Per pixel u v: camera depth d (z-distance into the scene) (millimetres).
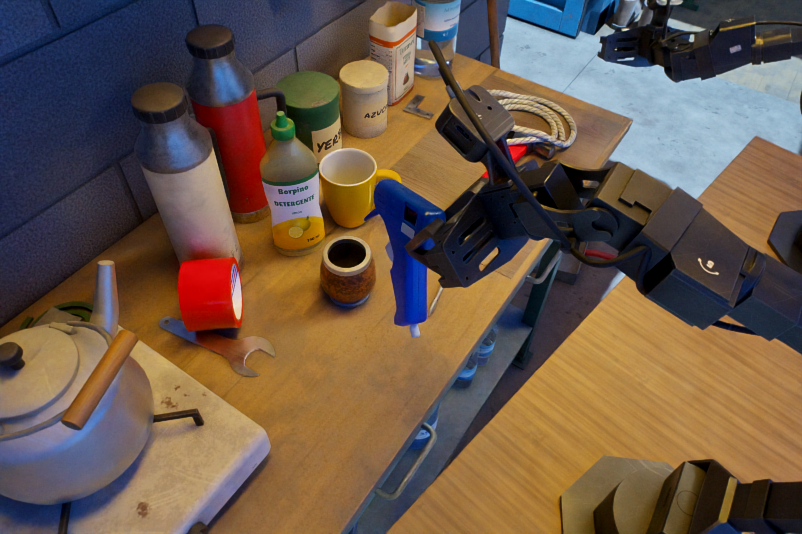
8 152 738
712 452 819
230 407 699
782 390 883
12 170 753
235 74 801
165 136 698
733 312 412
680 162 2481
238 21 957
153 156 707
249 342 832
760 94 2815
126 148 884
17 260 817
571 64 2931
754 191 1161
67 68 753
